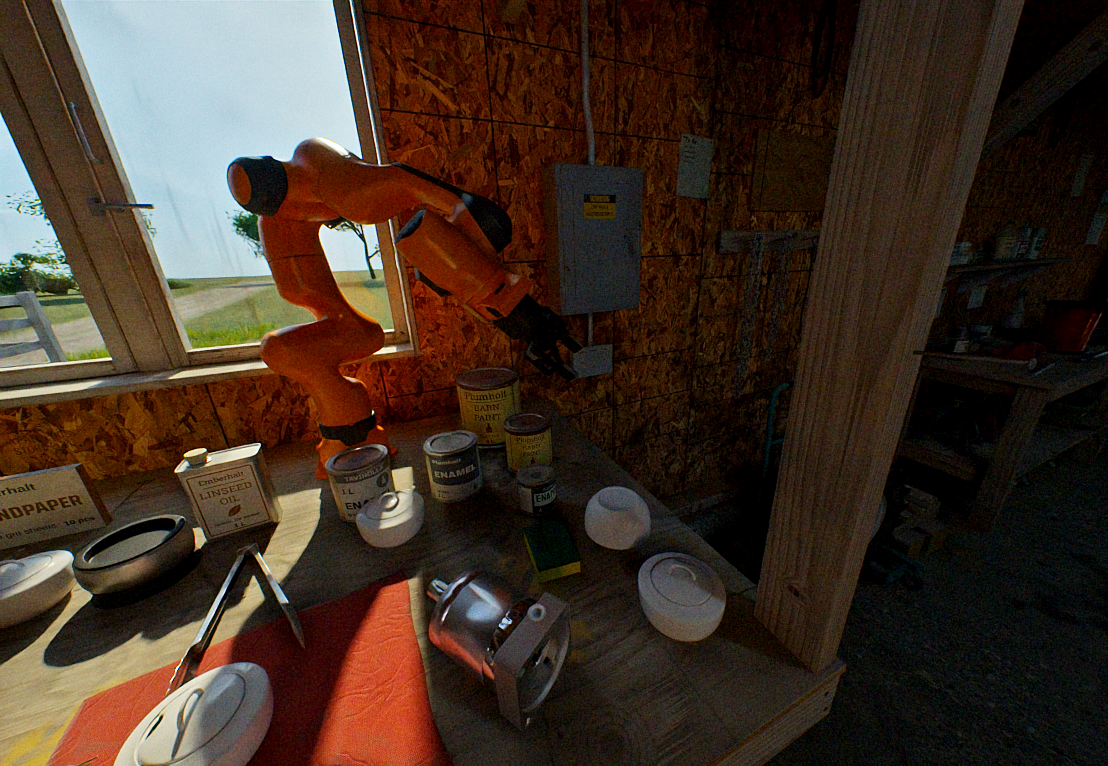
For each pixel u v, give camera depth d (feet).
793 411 1.359
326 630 1.714
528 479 2.392
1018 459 5.863
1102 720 3.825
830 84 4.967
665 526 2.293
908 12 0.907
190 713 1.198
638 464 5.521
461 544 2.208
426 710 1.394
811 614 1.433
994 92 0.868
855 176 1.063
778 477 1.465
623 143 4.046
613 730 1.322
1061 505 6.913
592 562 2.045
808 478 1.350
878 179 1.016
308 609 1.819
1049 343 6.758
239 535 2.341
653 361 5.081
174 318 3.240
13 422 2.760
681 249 4.747
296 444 3.517
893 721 3.877
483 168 3.557
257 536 2.333
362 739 1.318
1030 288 9.382
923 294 0.992
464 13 3.162
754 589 1.848
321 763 1.259
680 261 4.793
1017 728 3.786
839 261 1.138
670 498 5.968
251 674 1.347
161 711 1.239
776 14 4.352
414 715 1.380
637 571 1.977
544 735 1.315
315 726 1.360
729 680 1.462
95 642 1.702
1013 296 9.111
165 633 1.732
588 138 3.722
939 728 3.808
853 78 1.029
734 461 6.444
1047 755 3.581
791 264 5.637
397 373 3.768
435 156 3.370
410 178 2.067
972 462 6.506
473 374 3.446
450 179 3.471
